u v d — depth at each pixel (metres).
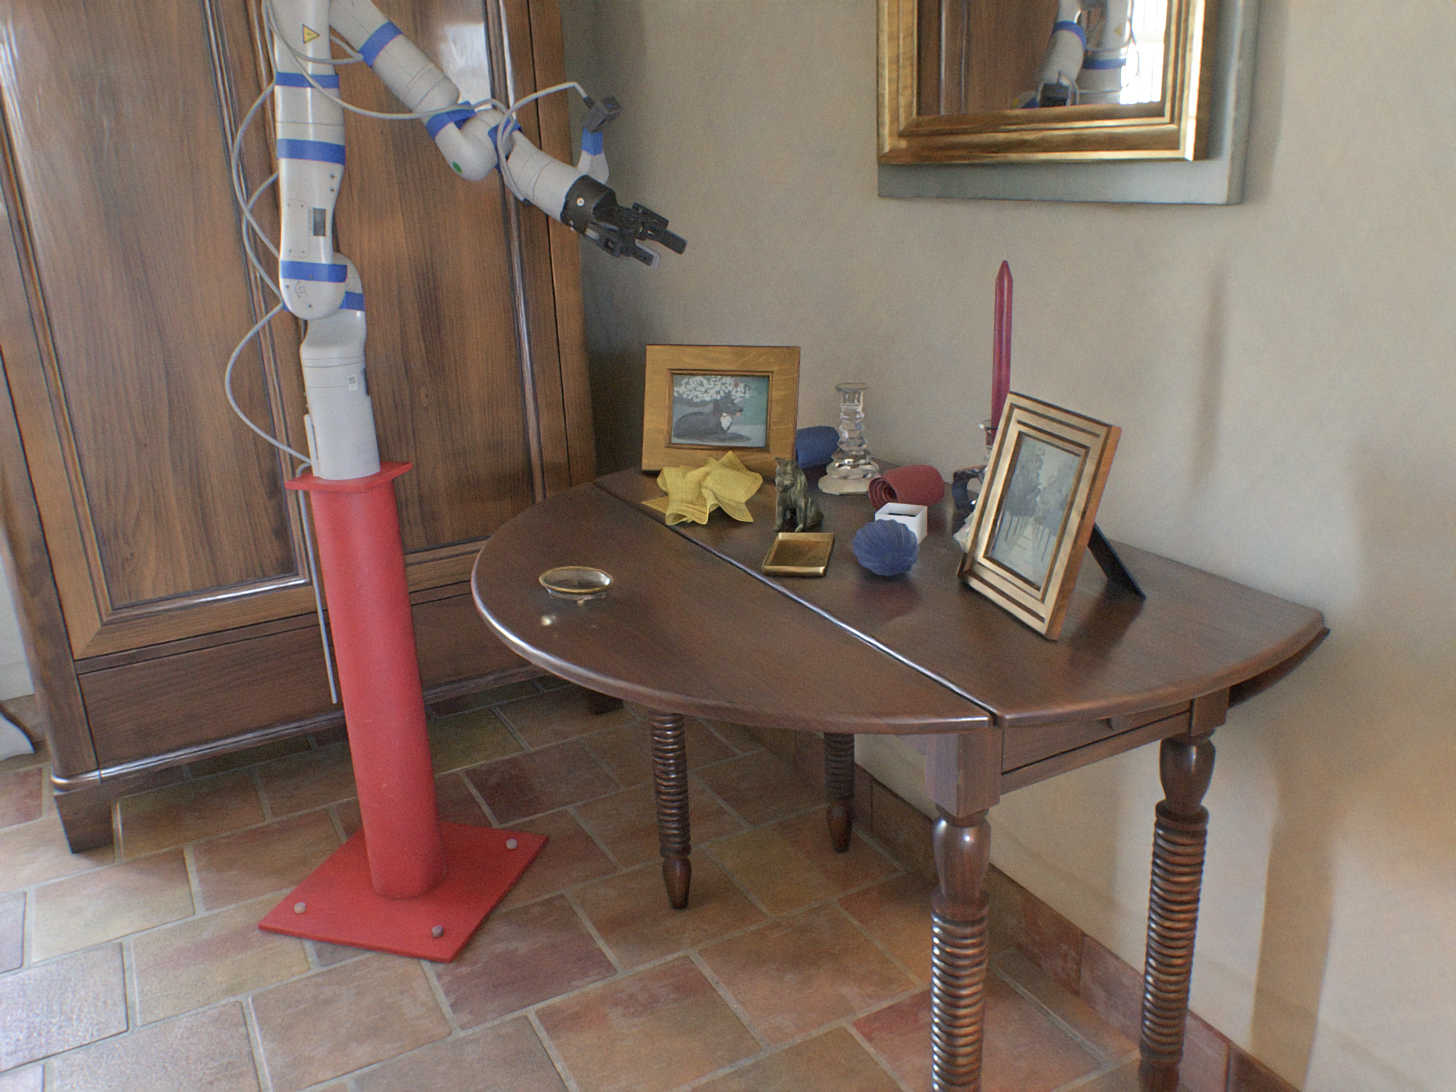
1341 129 1.155
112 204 2.013
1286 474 1.282
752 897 2.023
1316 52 1.163
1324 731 1.300
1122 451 1.484
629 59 2.500
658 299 2.595
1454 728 1.168
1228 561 1.372
